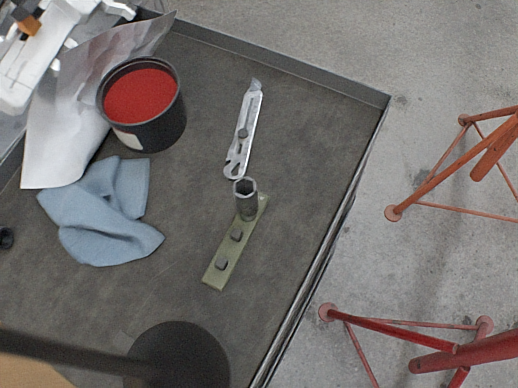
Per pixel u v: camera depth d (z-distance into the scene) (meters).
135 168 0.604
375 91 0.606
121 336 0.504
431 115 1.614
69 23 0.536
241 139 0.614
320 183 0.581
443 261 1.371
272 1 1.921
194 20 1.894
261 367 0.454
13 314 0.523
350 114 0.625
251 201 0.501
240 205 0.511
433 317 1.296
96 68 0.552
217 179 0.592
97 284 0.537
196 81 0.666
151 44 0.607
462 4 1.876
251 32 1.841
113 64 0.579
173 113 0.568
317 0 1.911
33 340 0.181
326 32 1.820
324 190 0.576
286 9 1.893
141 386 0.367
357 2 1.896
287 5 1.904
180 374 0.390
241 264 0.539
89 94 0.567
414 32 1.803
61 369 0.492
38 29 0.502
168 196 0.585
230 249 0.543
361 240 1.420
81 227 0.550
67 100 0.532
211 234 0.558
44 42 0.512
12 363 0.493
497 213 1.429
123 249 0.552
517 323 1.263
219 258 0.527
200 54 0.690
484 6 1.869
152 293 0.529
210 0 1.946
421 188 1.336
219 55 0.687
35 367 0.490
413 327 1.288
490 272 1.343
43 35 0.513
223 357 0.470
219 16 1.895
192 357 0.419
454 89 1.662
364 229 1.435
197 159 0.607
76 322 0.517
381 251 1.399
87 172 0.600
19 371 0.488
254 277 0.531
